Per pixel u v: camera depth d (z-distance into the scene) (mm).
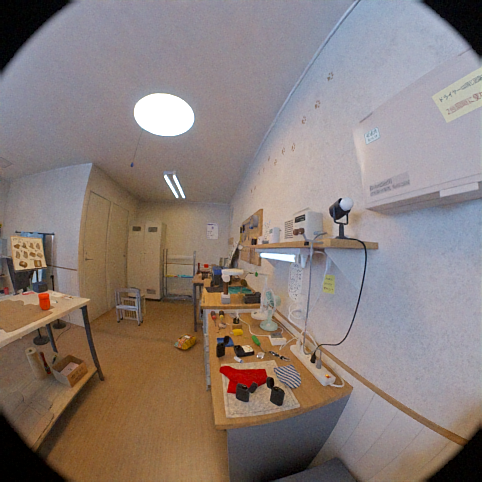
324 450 331
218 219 4173
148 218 3781
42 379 363
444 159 137
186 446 514
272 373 513
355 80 382
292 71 721
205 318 1146
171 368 1344
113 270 2653
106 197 2259
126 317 2234
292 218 639
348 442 263
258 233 1567
